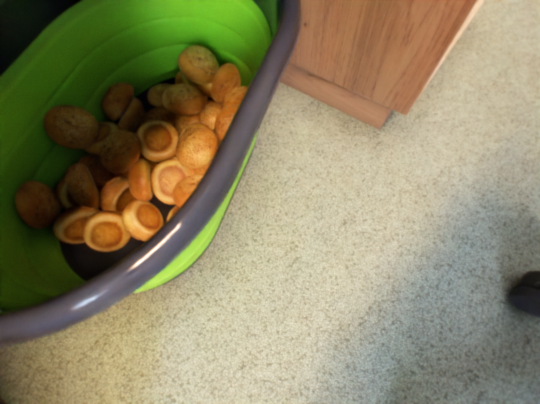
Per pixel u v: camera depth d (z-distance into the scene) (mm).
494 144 533
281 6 320
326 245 477
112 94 498
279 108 594
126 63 538
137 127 547
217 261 477
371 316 431
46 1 415
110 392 412
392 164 529
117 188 453
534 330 413
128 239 479
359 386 398
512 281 440
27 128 426
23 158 430
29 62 412
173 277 434
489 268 449
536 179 502
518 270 445
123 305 457
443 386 393
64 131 433
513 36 636
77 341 440
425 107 574
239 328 435
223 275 467
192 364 420
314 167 535
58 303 198
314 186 520
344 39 441
